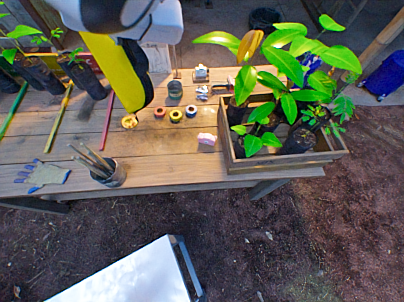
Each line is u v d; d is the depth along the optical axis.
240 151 0.665
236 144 0.670
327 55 0.557
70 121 0.937
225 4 2.978
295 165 0.756
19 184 0.786
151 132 0.910
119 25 0.169
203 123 0.939
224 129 0.785
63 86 1.015
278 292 1.262
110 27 0.167
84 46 2.457
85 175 0.805
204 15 2.832
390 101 2.051
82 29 0.315
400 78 1.821
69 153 0.854
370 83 2.027
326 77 0.627
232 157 0.662
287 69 0.488
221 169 0.822
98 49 0.467
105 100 1.004
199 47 2.481
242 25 2.717
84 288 0.600
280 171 0.820
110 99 0.987
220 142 0.887
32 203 1.181
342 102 0.560
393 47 2.482
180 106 0.991
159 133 0.908
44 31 2.193
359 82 2.183
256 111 0.604
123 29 0.178
